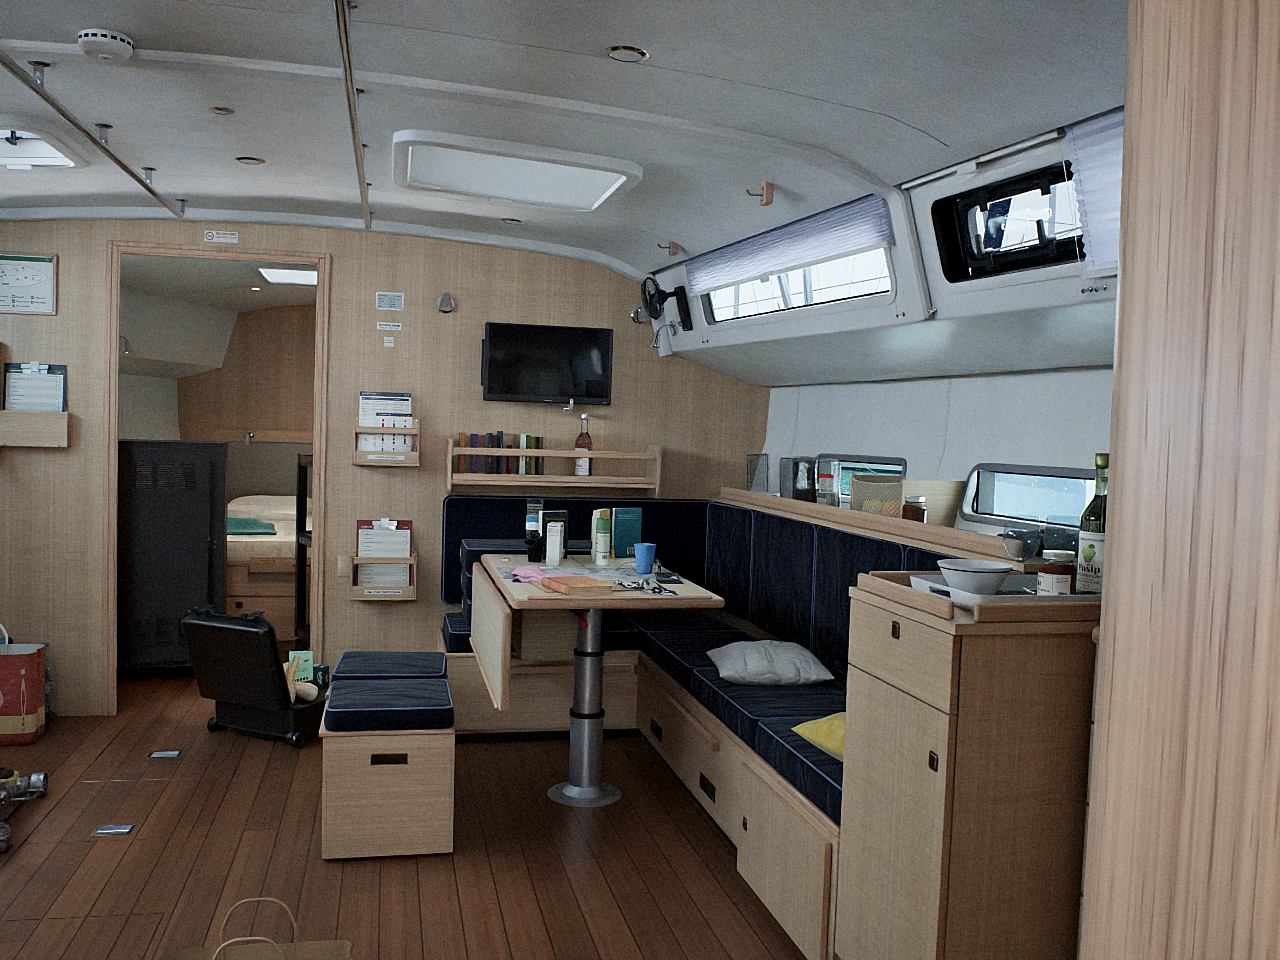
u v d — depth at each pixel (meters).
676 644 3.959
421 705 2.997
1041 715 1.930
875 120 2.371
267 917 2.591
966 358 3.016
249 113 2.789
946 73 2.038
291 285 6.416
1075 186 2.117
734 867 3.002
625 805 3.480
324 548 4.468
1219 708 0.132
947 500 3.341
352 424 4.468
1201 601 0.135
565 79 2.343
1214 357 0.134
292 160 3.331
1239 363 0.130
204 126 2.932
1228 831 0.129
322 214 4.300
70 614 4.255
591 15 1.955
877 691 2.167
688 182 3.174
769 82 2.225
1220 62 0.133
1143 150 0.147
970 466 3.357
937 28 1.842
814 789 2.516
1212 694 0.133
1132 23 0.151
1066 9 1.696
